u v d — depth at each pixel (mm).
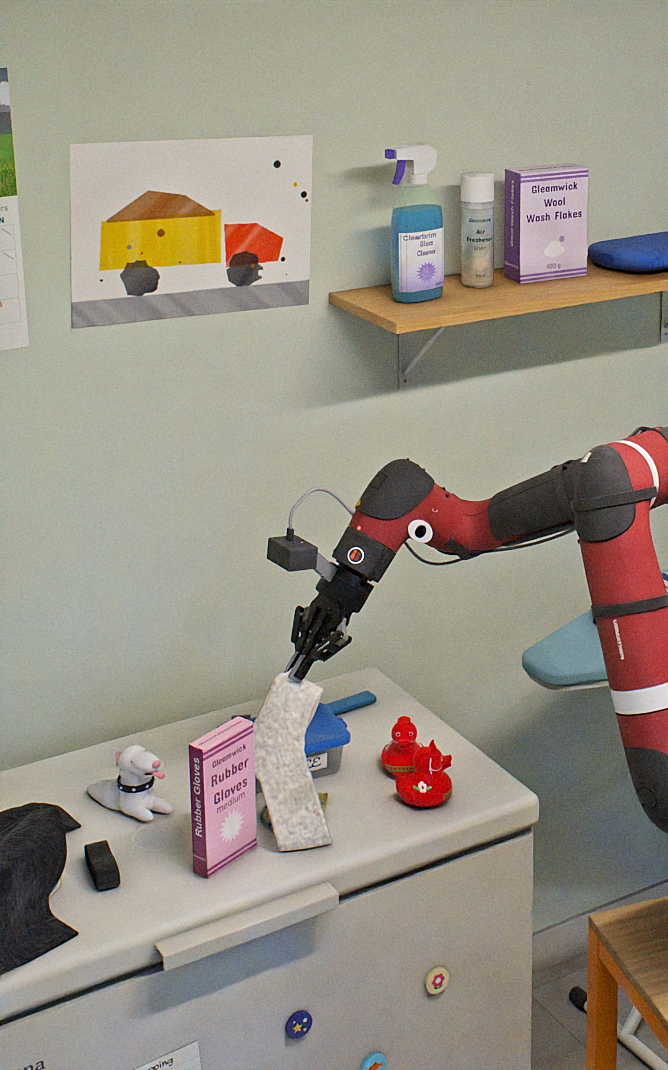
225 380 2915
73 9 2641
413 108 3019
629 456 2270
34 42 2617
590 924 2503
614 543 2229
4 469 2725
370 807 2616
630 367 3419
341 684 3003
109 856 2427
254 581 3026
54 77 2645
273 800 2489
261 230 2897
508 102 3130
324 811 2604
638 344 3419
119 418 2819
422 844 2543
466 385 3202
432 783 2608
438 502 2553
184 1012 2367
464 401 3206
